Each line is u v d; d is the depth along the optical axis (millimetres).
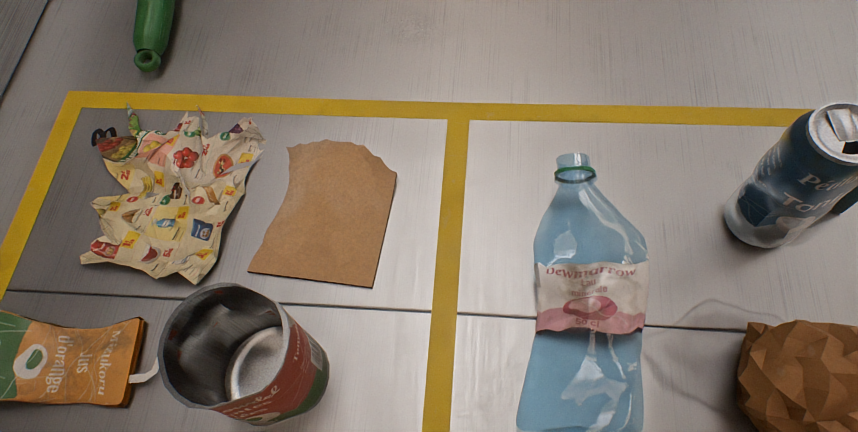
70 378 449
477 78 562
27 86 590
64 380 449
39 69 599
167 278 491
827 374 338
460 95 554
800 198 391
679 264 469
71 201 529
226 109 563
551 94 548
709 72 547
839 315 445
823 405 341
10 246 513
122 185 533
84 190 533
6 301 491
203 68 587
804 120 374
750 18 571
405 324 461
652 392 429
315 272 481
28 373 449
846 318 444
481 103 548
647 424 420
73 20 626
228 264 493
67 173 542
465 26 590
